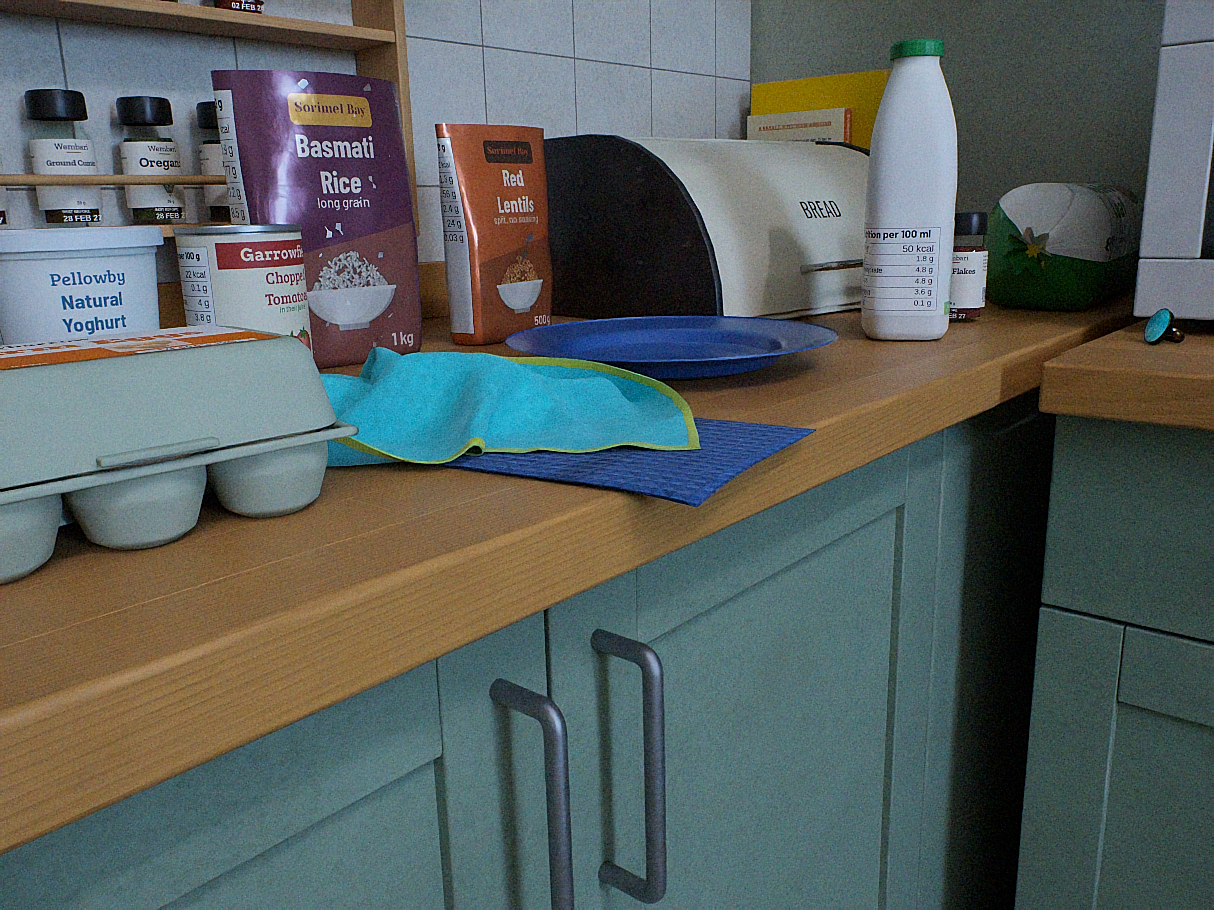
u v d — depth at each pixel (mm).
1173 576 718
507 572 370
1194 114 772
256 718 297
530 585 380
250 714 296
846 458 566
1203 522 698
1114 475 730
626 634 494
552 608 450
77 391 329
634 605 496
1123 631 749
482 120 1118
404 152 792
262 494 384
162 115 804
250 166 705
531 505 402
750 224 950
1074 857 809
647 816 472
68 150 753
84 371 333
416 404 506
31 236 472
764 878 661
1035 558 991
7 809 247
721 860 614
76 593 321
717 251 911
